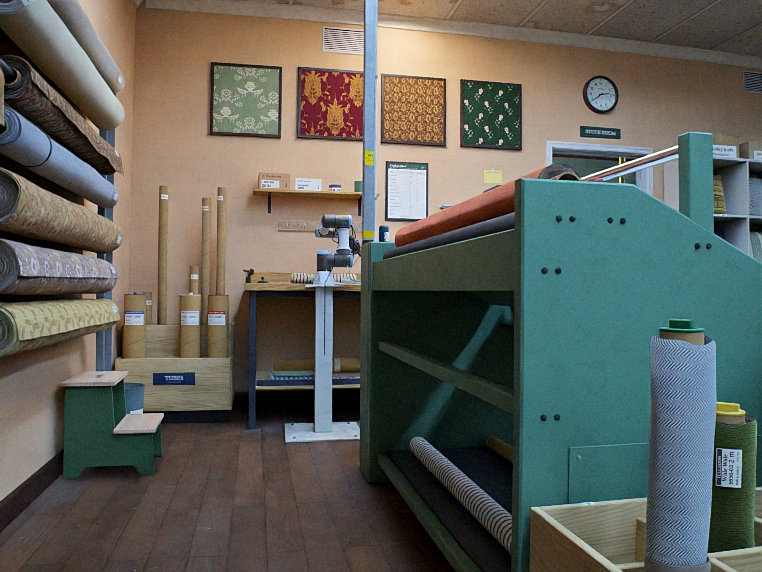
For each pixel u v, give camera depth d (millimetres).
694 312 1248
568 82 5137
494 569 1563
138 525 2222
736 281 1270
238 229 4590
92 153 2729
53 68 2259
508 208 1476
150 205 4467
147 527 2205
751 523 1054
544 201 1184
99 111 2850
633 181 9875
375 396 2740
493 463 2551
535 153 5070
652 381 886
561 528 1038
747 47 5257
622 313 1215
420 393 2781
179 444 3420
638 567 954
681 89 5357
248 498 2544
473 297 2836
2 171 1769
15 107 1981
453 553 1690
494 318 2855
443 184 4909
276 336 4638
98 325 2763
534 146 5069
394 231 4826
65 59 2241
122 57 4061
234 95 4575
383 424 2746
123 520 2266
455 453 2710
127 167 4312
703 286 1253
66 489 2601
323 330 3719
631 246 1221
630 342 1218
